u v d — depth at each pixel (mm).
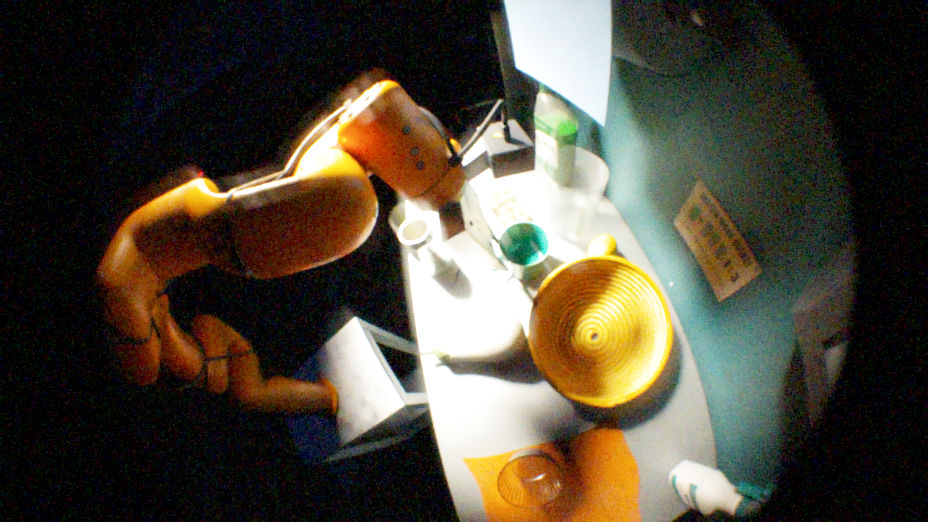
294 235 125
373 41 3929
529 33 203
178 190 85
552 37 168
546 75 227
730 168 147
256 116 3485
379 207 2097
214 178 2404
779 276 98
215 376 193
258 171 3689
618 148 373
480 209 338
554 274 338
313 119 5141
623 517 160
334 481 908
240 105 2864
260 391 286
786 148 57
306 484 874
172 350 117
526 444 289
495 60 699
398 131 170
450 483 270
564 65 181
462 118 2666
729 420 149
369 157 181
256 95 3353
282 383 363
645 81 221
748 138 103
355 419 464
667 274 336
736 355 167
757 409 98
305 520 660
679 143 219
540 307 337
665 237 321
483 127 185
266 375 1425
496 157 211
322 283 1792
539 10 154
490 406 336
